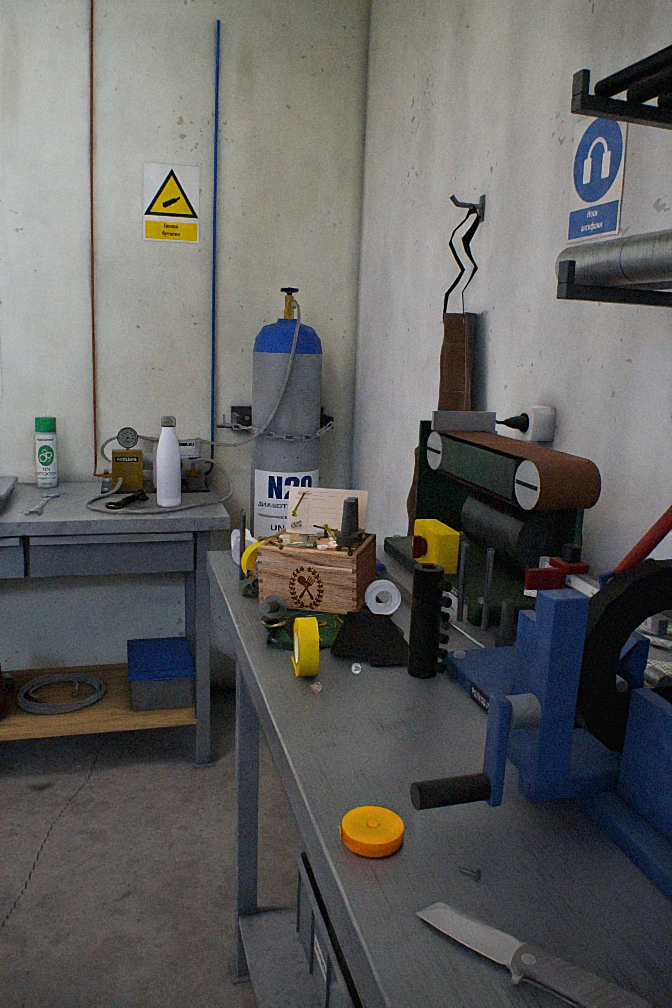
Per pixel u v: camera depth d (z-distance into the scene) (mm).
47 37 2210
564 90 1378
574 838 601
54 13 2201
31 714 2223
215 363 2552
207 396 2567
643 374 1191
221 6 2325
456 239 1853
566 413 1406
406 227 2178
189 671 2285
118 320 2438
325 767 694
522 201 1541
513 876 554
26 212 2297
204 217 2446
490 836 601
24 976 1471
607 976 461
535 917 513
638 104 954
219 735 2466
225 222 2467
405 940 489
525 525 1141
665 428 1144
